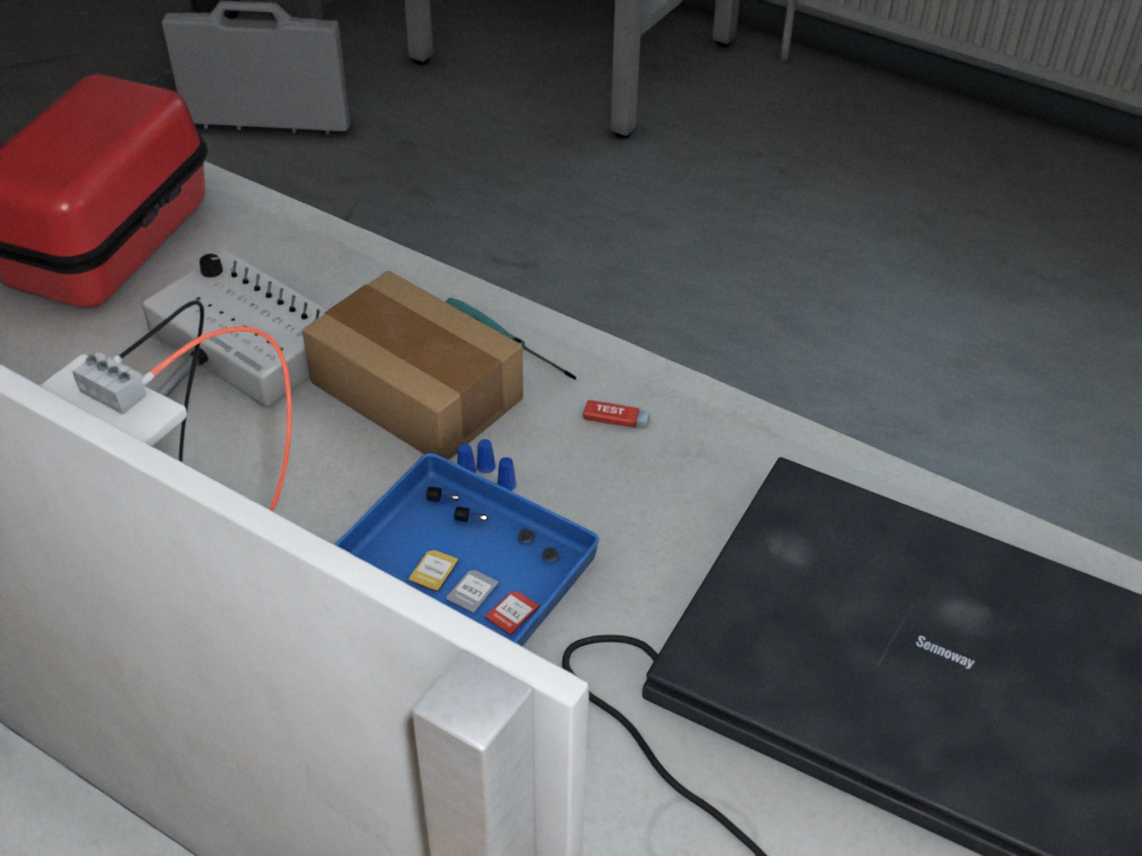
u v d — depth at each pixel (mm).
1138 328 2427
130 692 705
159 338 1182
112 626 658
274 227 1293
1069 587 968
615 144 2812
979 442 2225
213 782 720
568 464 1083
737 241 2590
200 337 588
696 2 3186
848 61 3052
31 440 573
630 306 2454
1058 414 2273
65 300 1191
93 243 1151
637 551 1022
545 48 3076
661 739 909
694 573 1007
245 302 1161
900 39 2971
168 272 1245
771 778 889
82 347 1173
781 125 2869
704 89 2964
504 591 990
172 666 646
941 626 943
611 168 2753
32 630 732
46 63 3006
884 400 2291
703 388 1146
